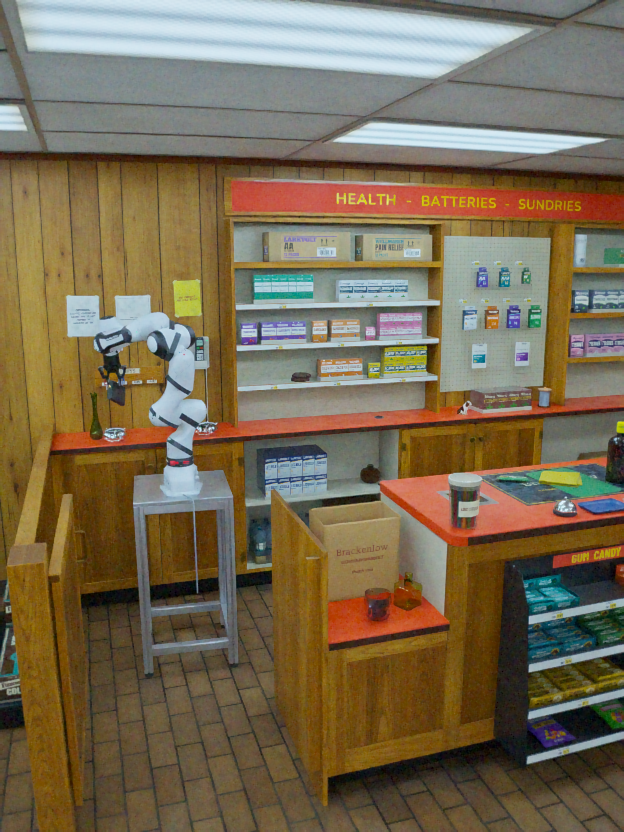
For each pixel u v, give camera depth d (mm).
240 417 4138
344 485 4276
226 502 3095
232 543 3138
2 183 3540
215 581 4019
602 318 4754
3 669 2803
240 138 3210
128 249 3785
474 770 2575
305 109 2607
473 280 4402
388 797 2446
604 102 2440
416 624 2392
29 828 2288
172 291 3897
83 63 1949
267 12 1540
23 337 3712
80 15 1535
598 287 4698
